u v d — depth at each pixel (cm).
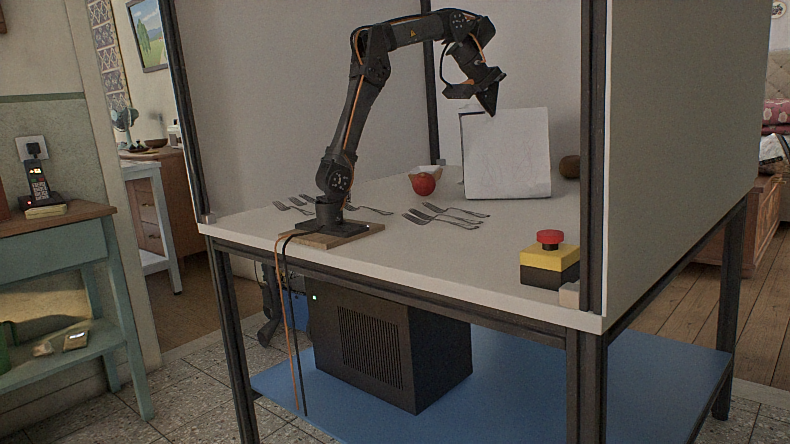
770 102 336.2
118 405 193.5
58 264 154.6
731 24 99.4
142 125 423.2
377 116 189.7
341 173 112.7
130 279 206.3
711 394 133.0
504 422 127.9
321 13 166.3
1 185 155.2
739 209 134.6
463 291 81.4
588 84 60.6
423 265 91.6
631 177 67.2
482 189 137.1
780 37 468.7
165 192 322.7
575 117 171.3
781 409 159.3
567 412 74.3
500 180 135.4
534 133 133.5
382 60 112.8
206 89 140.8
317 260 107.0
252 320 259.9
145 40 379.5
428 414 133.7
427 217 125.4
